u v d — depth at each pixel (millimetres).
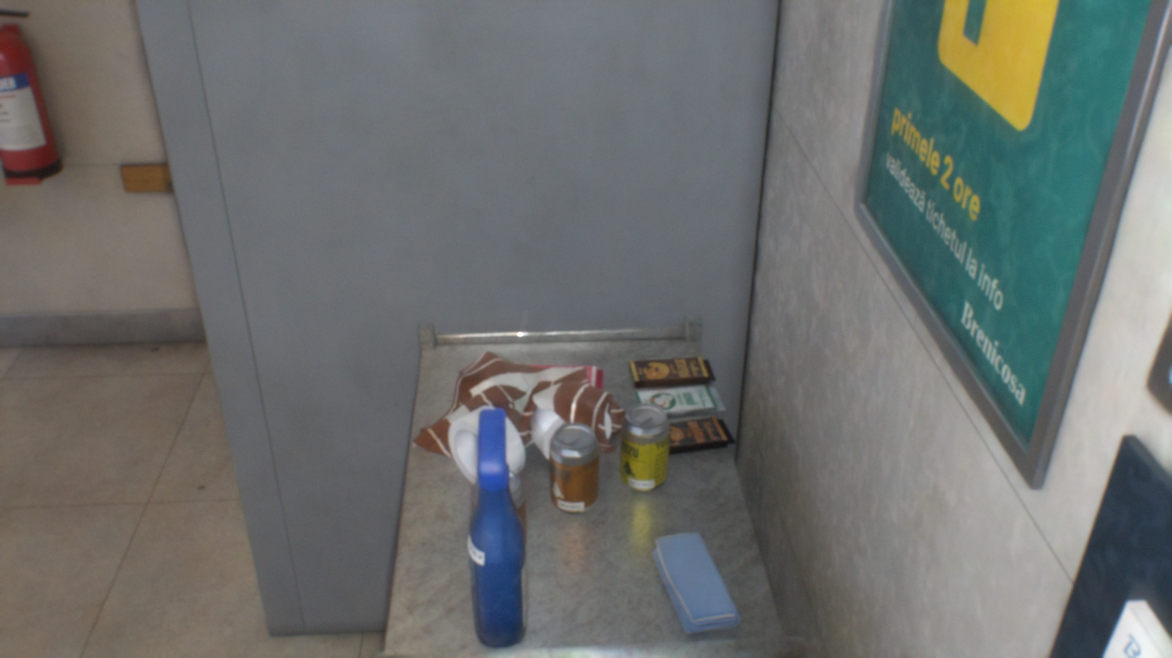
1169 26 678
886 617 1274
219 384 2001
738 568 1365
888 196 1220
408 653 1244
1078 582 794
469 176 1814
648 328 1831
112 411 3070
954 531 1061
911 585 1186
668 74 1742
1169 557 679
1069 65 810
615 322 1983
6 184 2908
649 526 1432
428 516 1448
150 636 2349
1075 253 810
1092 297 781
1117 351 758
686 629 1274
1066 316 810
